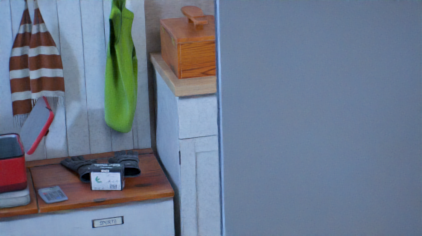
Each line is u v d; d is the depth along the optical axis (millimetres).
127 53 4110
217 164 4014
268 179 1508
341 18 1455
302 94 1478
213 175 4024
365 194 1549
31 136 3915
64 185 4055
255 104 1467
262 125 1480
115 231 3995
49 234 3934
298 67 1464
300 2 1435
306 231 1547
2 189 3872
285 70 1461
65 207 3890
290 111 1482
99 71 4256
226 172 1490
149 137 4387
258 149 1490
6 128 4235
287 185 1517
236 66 1444
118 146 4375
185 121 3920
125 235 4011
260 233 1532
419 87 1514
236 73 1447
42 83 4150
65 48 4193
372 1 1457
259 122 1477
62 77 4154
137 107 4334
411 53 1494
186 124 3924
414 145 1541
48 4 4122
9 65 4108
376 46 1479
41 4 4115
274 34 1441
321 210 1542
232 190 1501
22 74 4127
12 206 3865
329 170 1524
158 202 4001
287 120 1485
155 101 4336
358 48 1474
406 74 1503
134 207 3984
